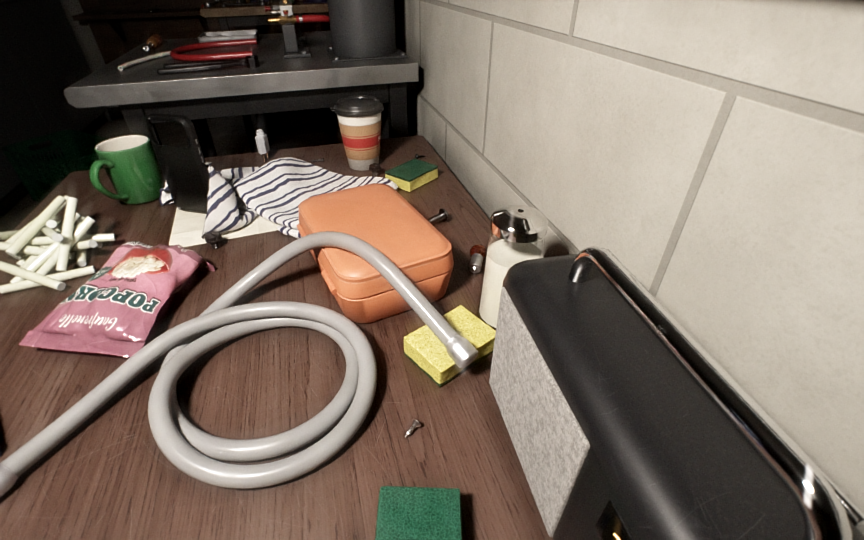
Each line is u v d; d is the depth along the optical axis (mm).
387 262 431
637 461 190
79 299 463
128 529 312
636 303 224
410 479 339
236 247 615
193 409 395
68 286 547
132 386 417
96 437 372
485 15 609
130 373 403
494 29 589
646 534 176
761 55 253
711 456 188
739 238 286
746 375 298
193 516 318
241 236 638
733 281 296
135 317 453
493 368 360
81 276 561
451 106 820
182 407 396
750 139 268
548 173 515
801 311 255
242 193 684
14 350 458
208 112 901
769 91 252
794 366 264
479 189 749
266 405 397
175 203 695
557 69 460
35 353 454
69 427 365
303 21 971
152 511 322
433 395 404
